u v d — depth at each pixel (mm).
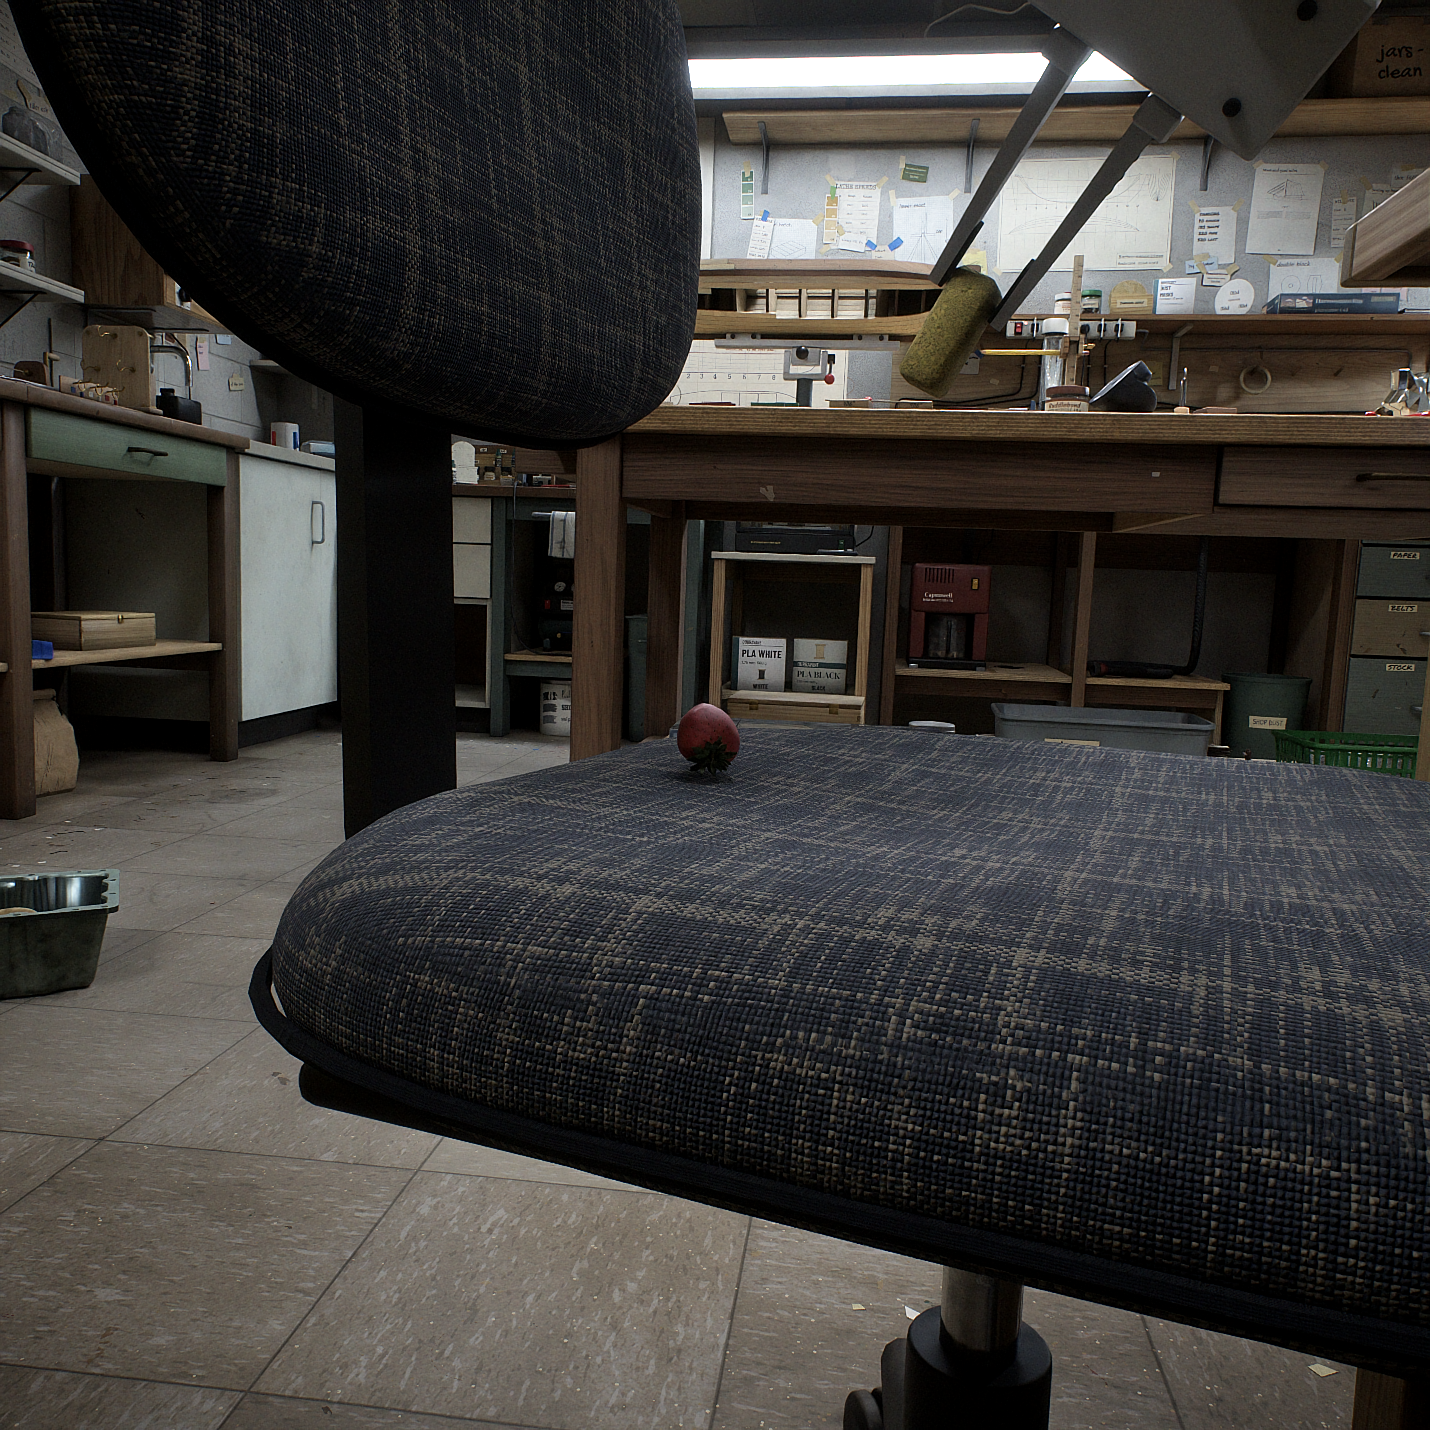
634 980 255
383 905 296
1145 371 1792
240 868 2175
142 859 2215
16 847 2272
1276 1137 205
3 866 2134
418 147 409
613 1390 829
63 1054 1348
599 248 527
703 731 447
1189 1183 205
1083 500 1847
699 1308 923
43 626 2835
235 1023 1452
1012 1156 215
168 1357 849
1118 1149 210
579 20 517
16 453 2443
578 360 508
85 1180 1081
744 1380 844
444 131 424
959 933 261
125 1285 930
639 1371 849
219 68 333
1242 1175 203
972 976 242
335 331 391
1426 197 623
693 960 257
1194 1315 201
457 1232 1016
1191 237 4112
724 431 1862
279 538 3559
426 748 531
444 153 423
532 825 351
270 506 3498
